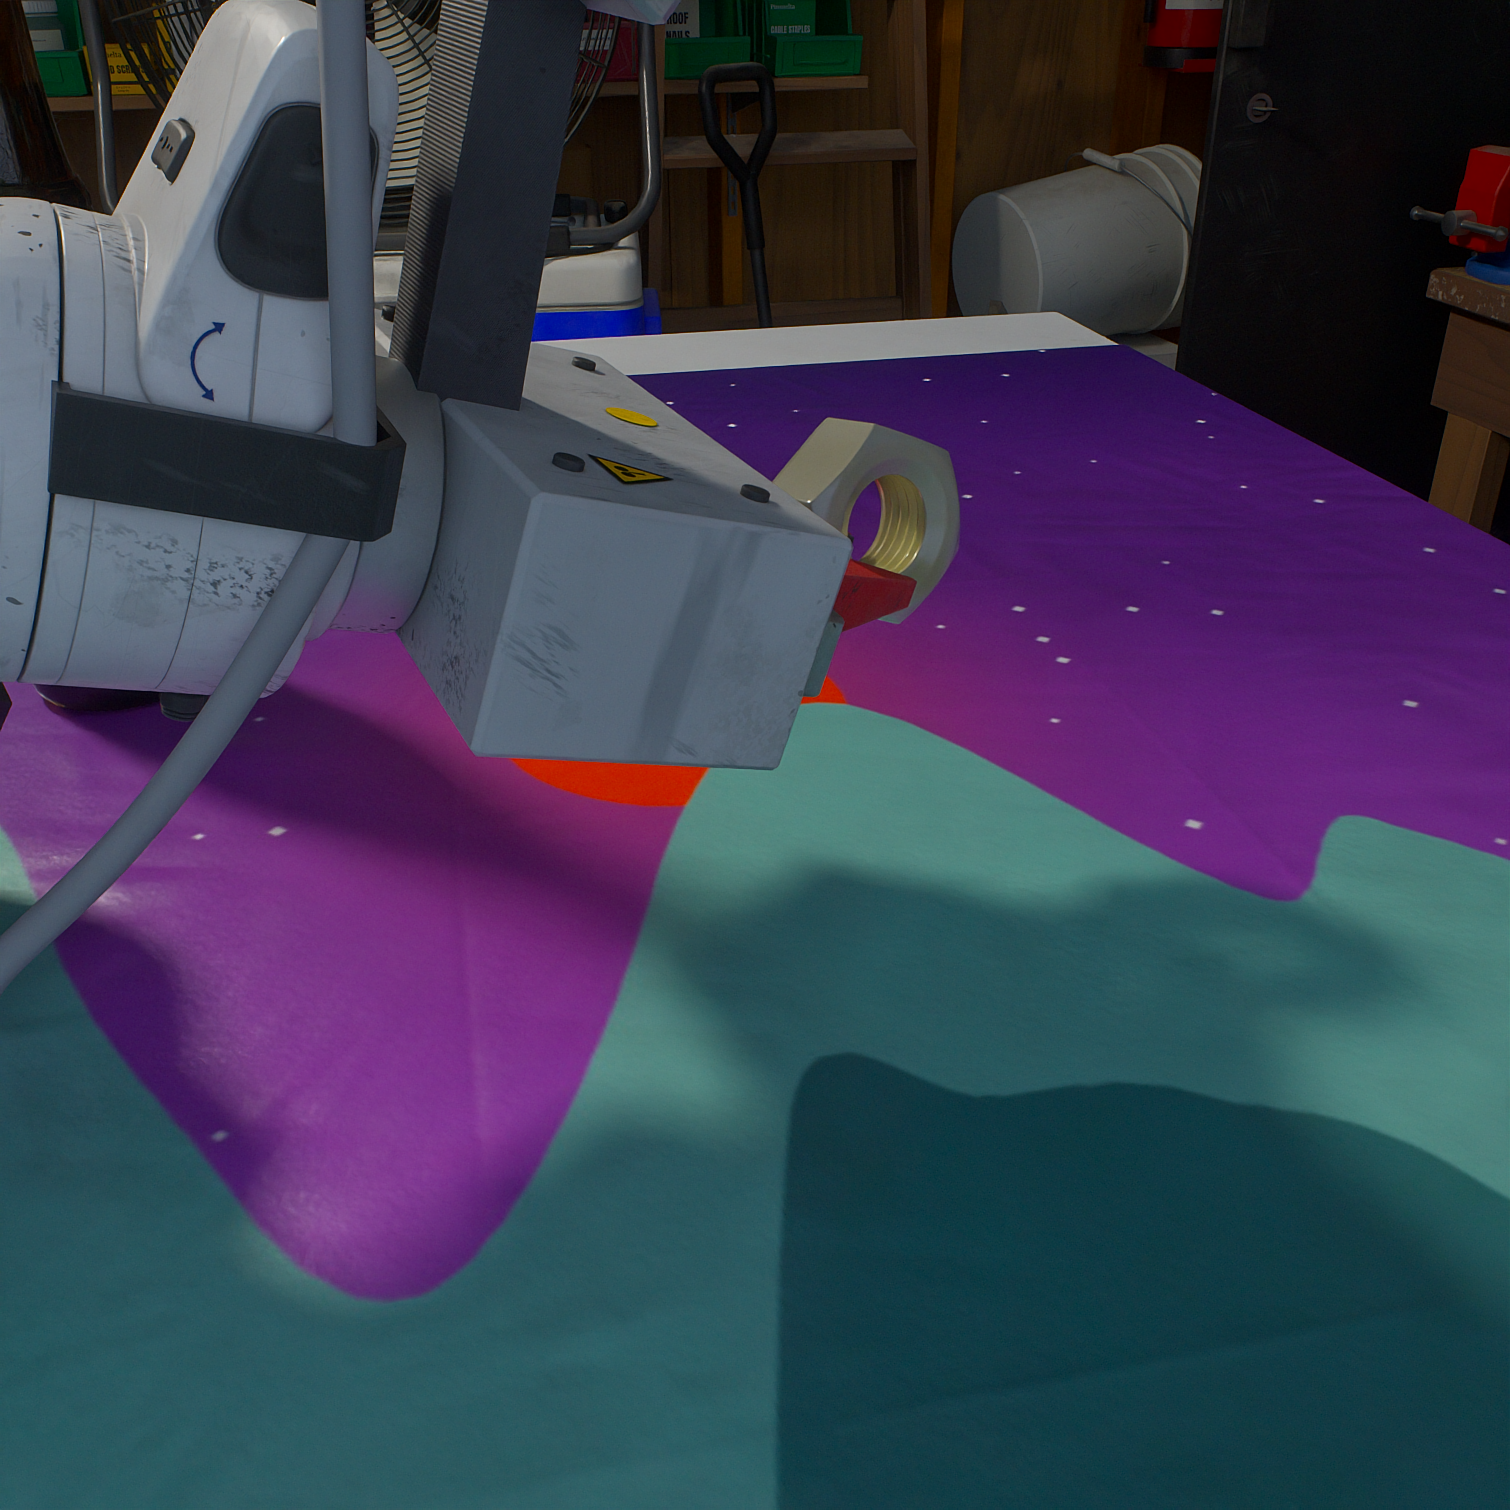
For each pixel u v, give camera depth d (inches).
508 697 10.44
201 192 9.36
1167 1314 10.32
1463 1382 9.81
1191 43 99.33
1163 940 14.23
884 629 20.86
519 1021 13.24
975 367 34.04
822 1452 9.40
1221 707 18.61
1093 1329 10.22
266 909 14.84
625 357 35.36
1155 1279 10.60
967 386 32.55
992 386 32.53
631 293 67.28
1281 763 17.31
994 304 93.46
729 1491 9.16
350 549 10.87
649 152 67.54
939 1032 13.05
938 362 34.50
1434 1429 9.50
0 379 9.09
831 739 17.95
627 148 106.14
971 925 14.48
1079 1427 9.54
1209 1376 9.87
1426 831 15.94
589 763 17.47
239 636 10.43
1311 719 18.29
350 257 9.12
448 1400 9.76
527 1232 11.04
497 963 14.01
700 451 12.45
